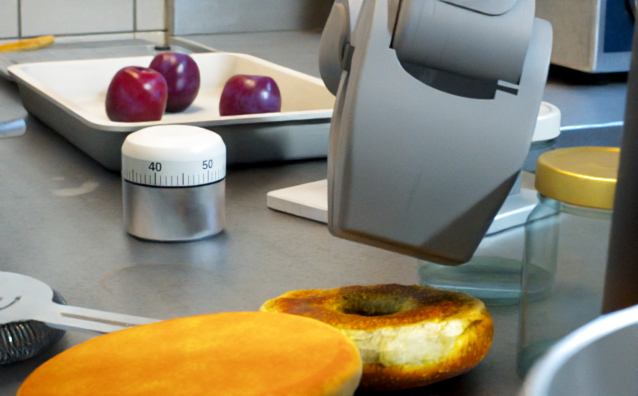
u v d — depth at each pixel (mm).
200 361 450
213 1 1687
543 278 714
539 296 684
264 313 496
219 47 1579
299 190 850
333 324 555
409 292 603
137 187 760
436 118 559
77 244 757
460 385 563
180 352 462
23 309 585
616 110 1227
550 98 1281
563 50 1357
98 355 468
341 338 458
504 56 563
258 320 488
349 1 787
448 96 561
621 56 1337
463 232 567
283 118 950
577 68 1344
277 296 675
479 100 563
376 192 561
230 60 1242
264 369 436
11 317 574
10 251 740
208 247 758
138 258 734
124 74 1042
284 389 416
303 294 610
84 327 565
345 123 563
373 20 562
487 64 564
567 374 191
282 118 950
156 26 1681
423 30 559
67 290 675
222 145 775
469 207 564
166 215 758
